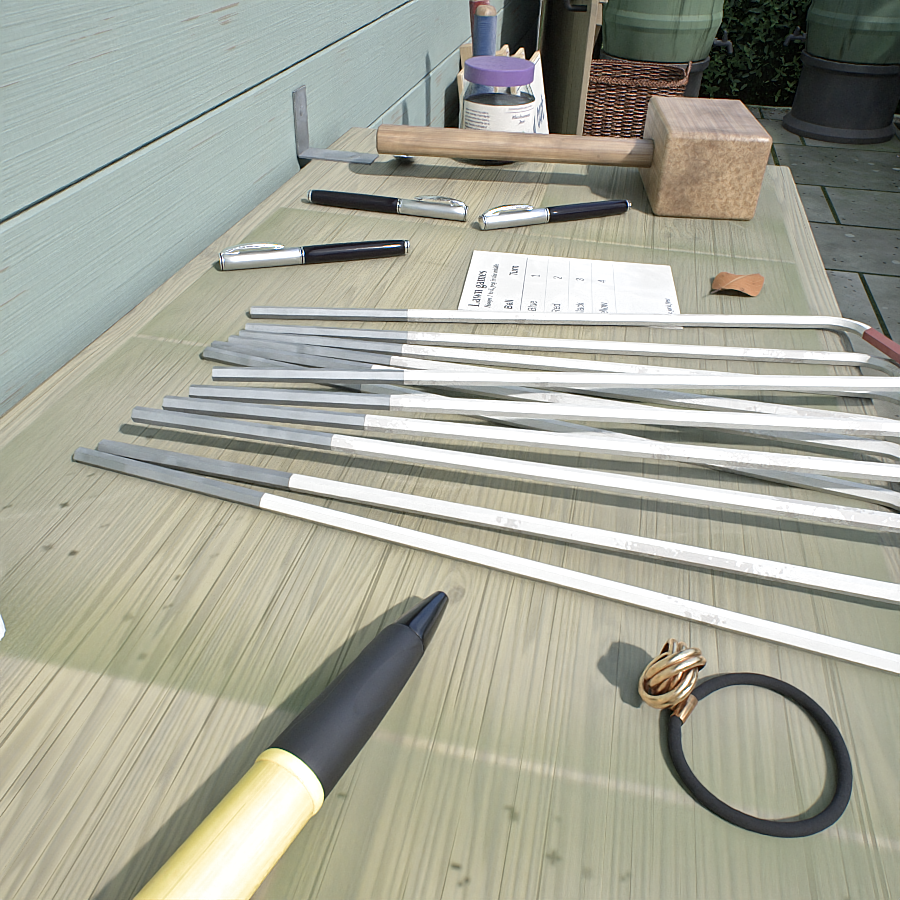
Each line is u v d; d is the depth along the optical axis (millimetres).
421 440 451
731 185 724
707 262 663
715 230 722
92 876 258
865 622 354
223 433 417
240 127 719
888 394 495
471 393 484
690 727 308
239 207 739
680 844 271
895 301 2608
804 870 266
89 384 484
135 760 289
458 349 520
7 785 281
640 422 432
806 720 313
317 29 855
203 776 285
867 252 2929
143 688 314
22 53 460
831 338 565
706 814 280
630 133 3552
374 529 381
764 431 448
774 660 335
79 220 525
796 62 4462
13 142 462
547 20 2434
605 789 286
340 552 377
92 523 387
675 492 385
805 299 613
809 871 266
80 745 294
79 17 500
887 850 273
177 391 482
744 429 450
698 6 3648
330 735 273
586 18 1751
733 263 663
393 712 308
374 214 726
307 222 705
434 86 1368
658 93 3439
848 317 2507
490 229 707
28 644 328
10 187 464
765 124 4294
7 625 336
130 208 577
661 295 608
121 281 579
